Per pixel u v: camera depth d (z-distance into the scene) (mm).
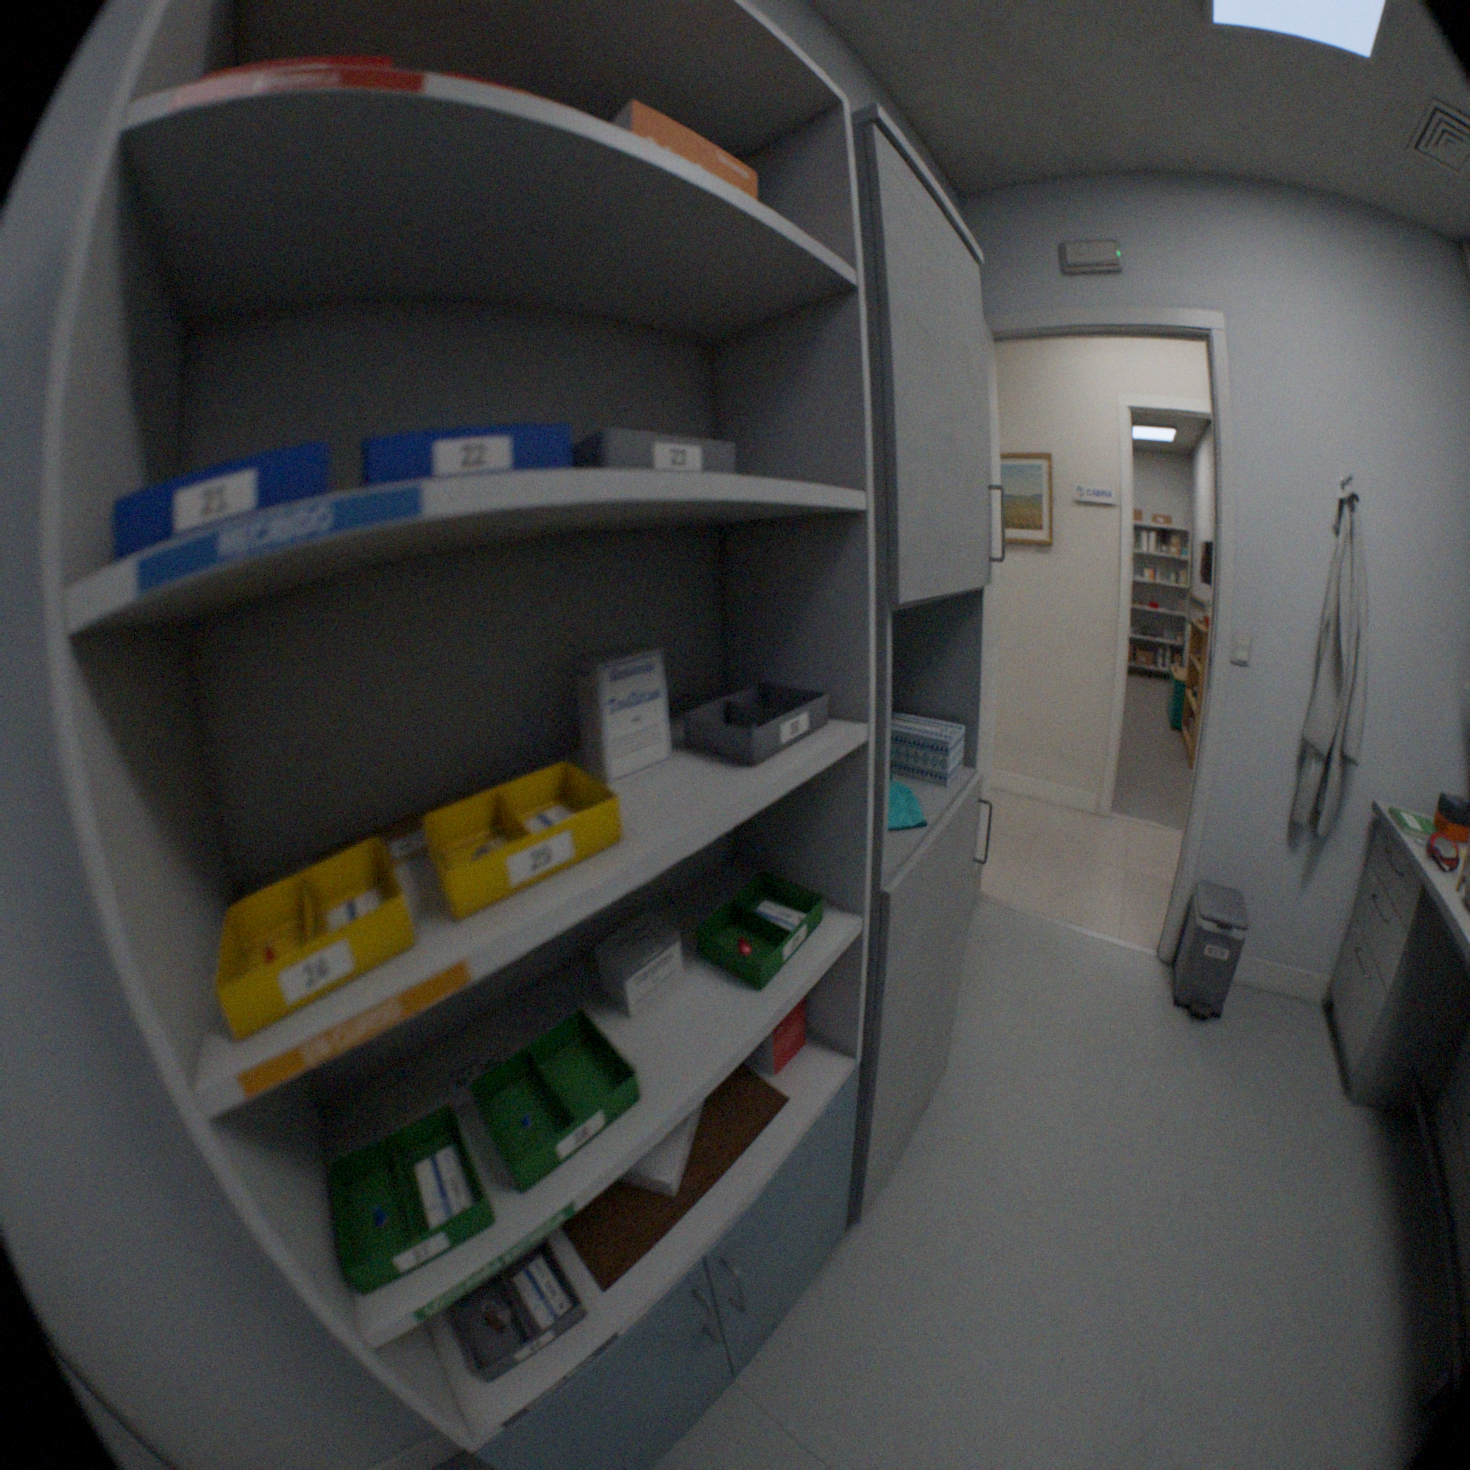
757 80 460
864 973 798
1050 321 1537
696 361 740
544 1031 568
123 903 102
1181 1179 865
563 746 654
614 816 430
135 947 105
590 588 658
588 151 286
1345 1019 809
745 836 925
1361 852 917
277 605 343
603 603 678
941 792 1062
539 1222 351
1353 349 645
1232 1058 1105
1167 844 2375
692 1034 578
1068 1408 518
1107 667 2644
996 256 1615
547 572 605
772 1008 613
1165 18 437
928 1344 760
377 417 400
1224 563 1269
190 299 161
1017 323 1632
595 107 463
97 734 94
